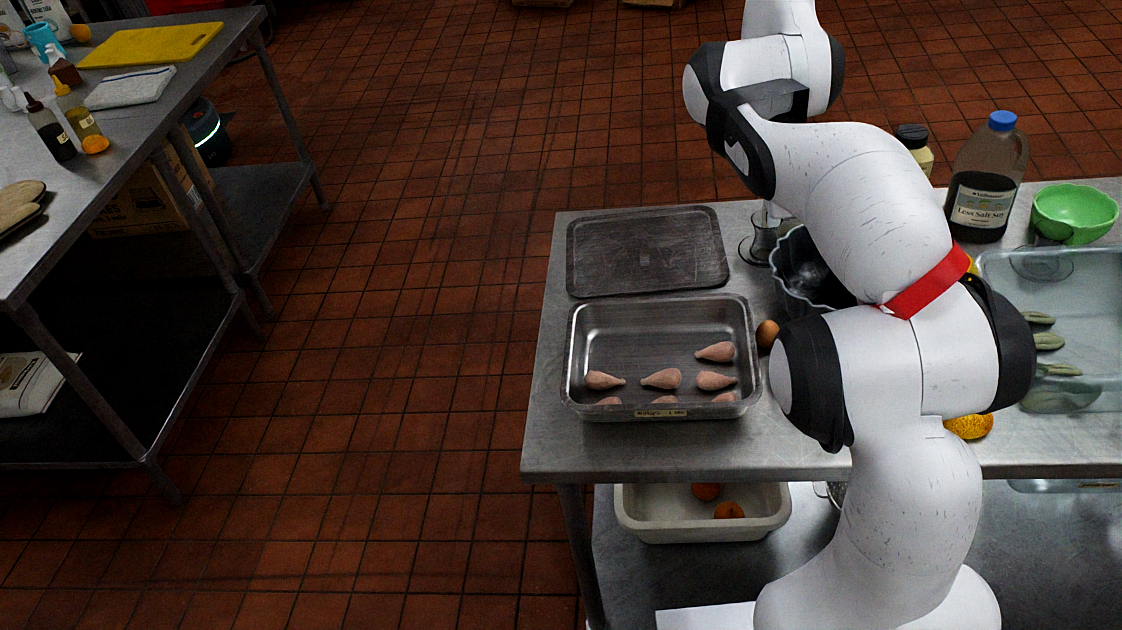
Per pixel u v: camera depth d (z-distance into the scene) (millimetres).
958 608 780
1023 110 3374
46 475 2588
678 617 1206
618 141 3636
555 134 3760
